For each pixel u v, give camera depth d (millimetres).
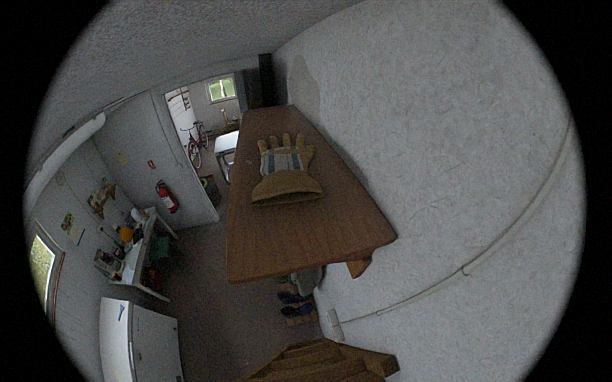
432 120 122
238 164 343
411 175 173
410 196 181
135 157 1299
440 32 61
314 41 308
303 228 228
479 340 65
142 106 984
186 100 3506
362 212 247
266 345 1326
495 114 56
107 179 1158
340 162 341
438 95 103
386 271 257
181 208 2065
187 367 968
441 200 135
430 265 157
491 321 61
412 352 172
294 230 226
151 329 866
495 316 58
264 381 259
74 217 559
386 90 169
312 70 384
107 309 600
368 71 186
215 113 4589
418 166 159
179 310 1462
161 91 983
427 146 139
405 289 206
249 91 1332
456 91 83
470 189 99
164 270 1809
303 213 247
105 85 143
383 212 246
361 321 391
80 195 673
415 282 184
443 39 64
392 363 207
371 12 116
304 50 392
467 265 99
